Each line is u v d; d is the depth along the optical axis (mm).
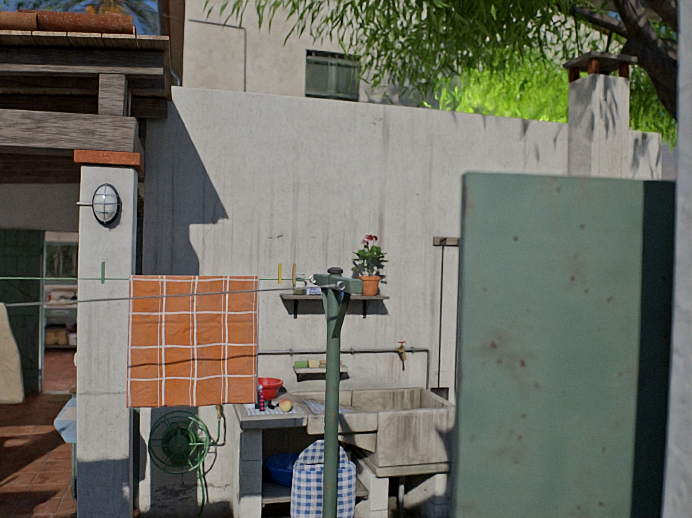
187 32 9036
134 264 3052
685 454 914
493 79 6603
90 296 2850
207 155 4079
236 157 4131
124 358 2894
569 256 1066
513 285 1057
